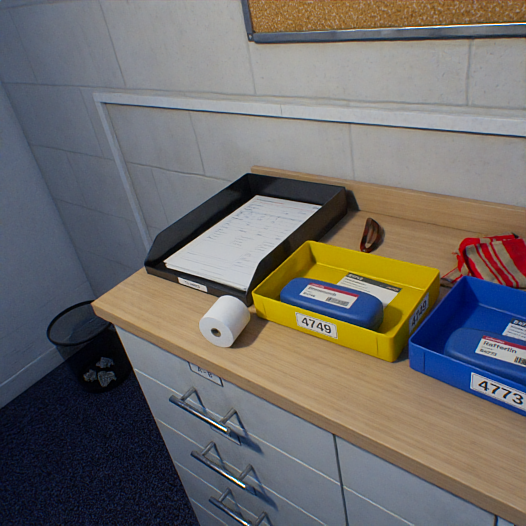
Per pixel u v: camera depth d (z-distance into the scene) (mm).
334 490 794
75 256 2180
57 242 2101
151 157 1473
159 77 1273
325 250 905
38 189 1988
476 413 620
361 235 996
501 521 580
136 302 936
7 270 1967
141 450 1776
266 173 1193
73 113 1609
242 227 1078
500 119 806
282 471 876
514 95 791
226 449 982
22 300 2042
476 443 587
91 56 1399
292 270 898
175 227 1042
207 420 852
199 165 1357
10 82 1755
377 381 687
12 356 2064
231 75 1124
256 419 833
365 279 867
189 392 912
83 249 2110
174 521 1538
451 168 919
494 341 648
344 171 1071
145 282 987
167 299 927
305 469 818
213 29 1088
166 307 908
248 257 976
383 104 936
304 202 1129
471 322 741
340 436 657
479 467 562
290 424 771
